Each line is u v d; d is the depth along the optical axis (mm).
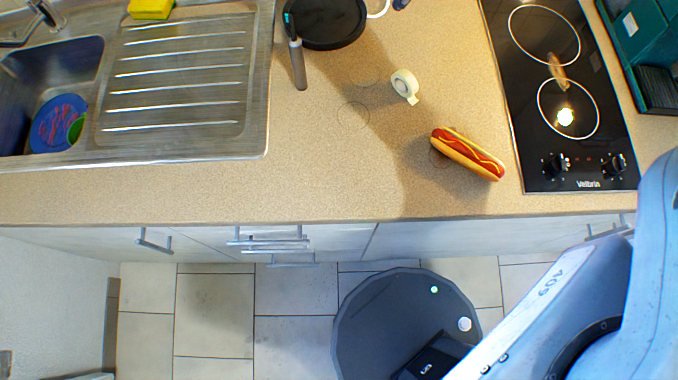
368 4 771
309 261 1368
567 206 625
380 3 772
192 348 1405
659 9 576
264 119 682
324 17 741
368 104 693
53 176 662
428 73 713
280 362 1387
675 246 164
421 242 1005
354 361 1163
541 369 211
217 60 737
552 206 626
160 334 1422
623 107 689
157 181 654
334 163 657
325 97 699
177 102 708
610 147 655
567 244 1192
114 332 1402
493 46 728
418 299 1219
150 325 1433
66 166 664
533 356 214
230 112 698
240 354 1398
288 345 1407
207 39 755
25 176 664
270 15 761
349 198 637
